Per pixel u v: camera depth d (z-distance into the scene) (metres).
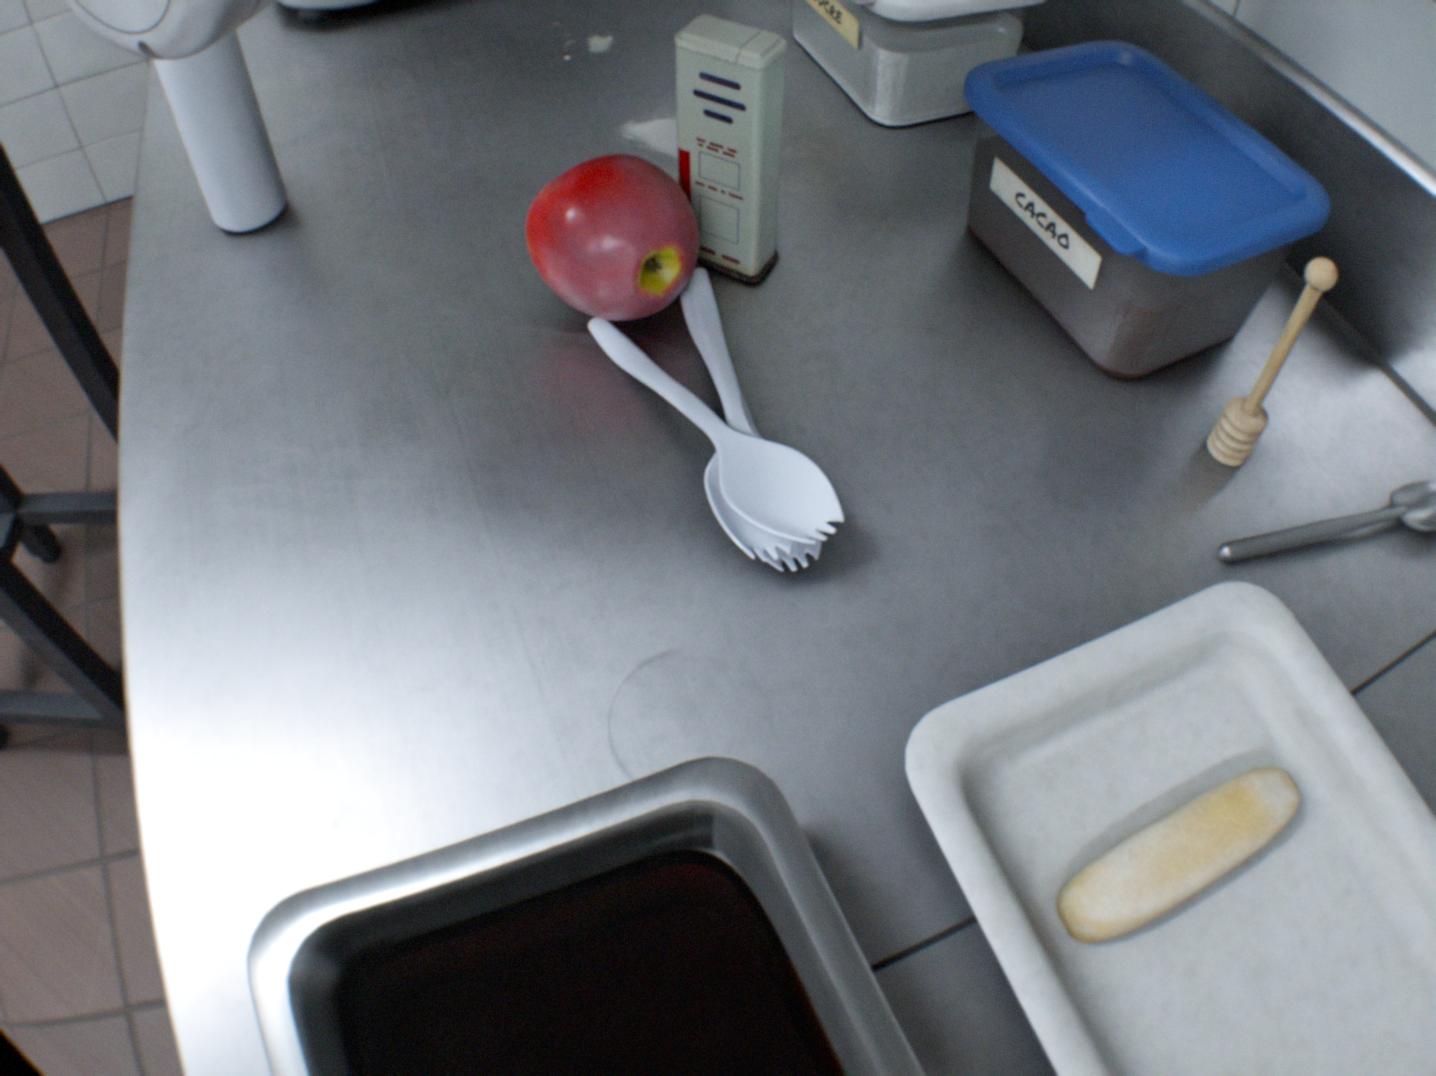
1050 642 0.358
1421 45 0.404
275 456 0.403
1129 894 0.279
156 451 0.400
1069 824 0.308
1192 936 0.280
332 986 0.245
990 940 0.265
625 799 0.272
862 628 0.361
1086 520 0.397
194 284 0.474
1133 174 0.425
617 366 0.446
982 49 0.565
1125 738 0.329
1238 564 0.383
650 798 0.273
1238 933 0.279
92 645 1.253
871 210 0.530
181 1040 0.242
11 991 0.892
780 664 0.350
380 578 0.366
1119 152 0.436
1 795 1.076
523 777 0.316
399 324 0.459
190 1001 0.251
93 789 1.106
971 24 0.578
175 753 0.309
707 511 0.394
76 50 1.696
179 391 0.425
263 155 0.484
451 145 0.561
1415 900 0.275
